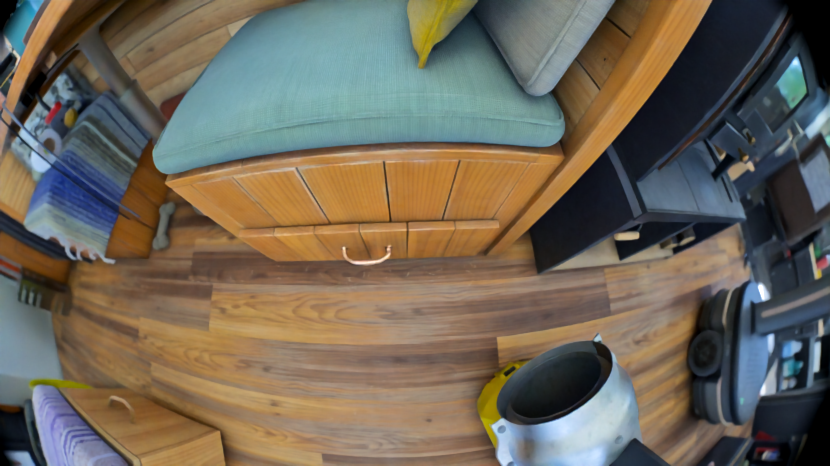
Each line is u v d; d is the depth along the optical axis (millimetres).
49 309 396
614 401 210
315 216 433
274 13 376
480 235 493
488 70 255
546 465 212
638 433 199
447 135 260
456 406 527
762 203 499
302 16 339
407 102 240
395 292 633
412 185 354
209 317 601
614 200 342
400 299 627
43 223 234
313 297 628
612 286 621
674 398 448
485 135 258
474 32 296
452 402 531
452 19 209
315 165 301
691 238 496
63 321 515
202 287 633
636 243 526
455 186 358
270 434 489
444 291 632
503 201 403
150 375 511
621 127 204
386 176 333
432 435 501
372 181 341
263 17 373
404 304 622
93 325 544
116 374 486
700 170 312
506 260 659
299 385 545
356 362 570
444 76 247
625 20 118
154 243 643
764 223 500
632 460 153
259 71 266
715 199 284
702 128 158
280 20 343
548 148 289
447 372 560
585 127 232
